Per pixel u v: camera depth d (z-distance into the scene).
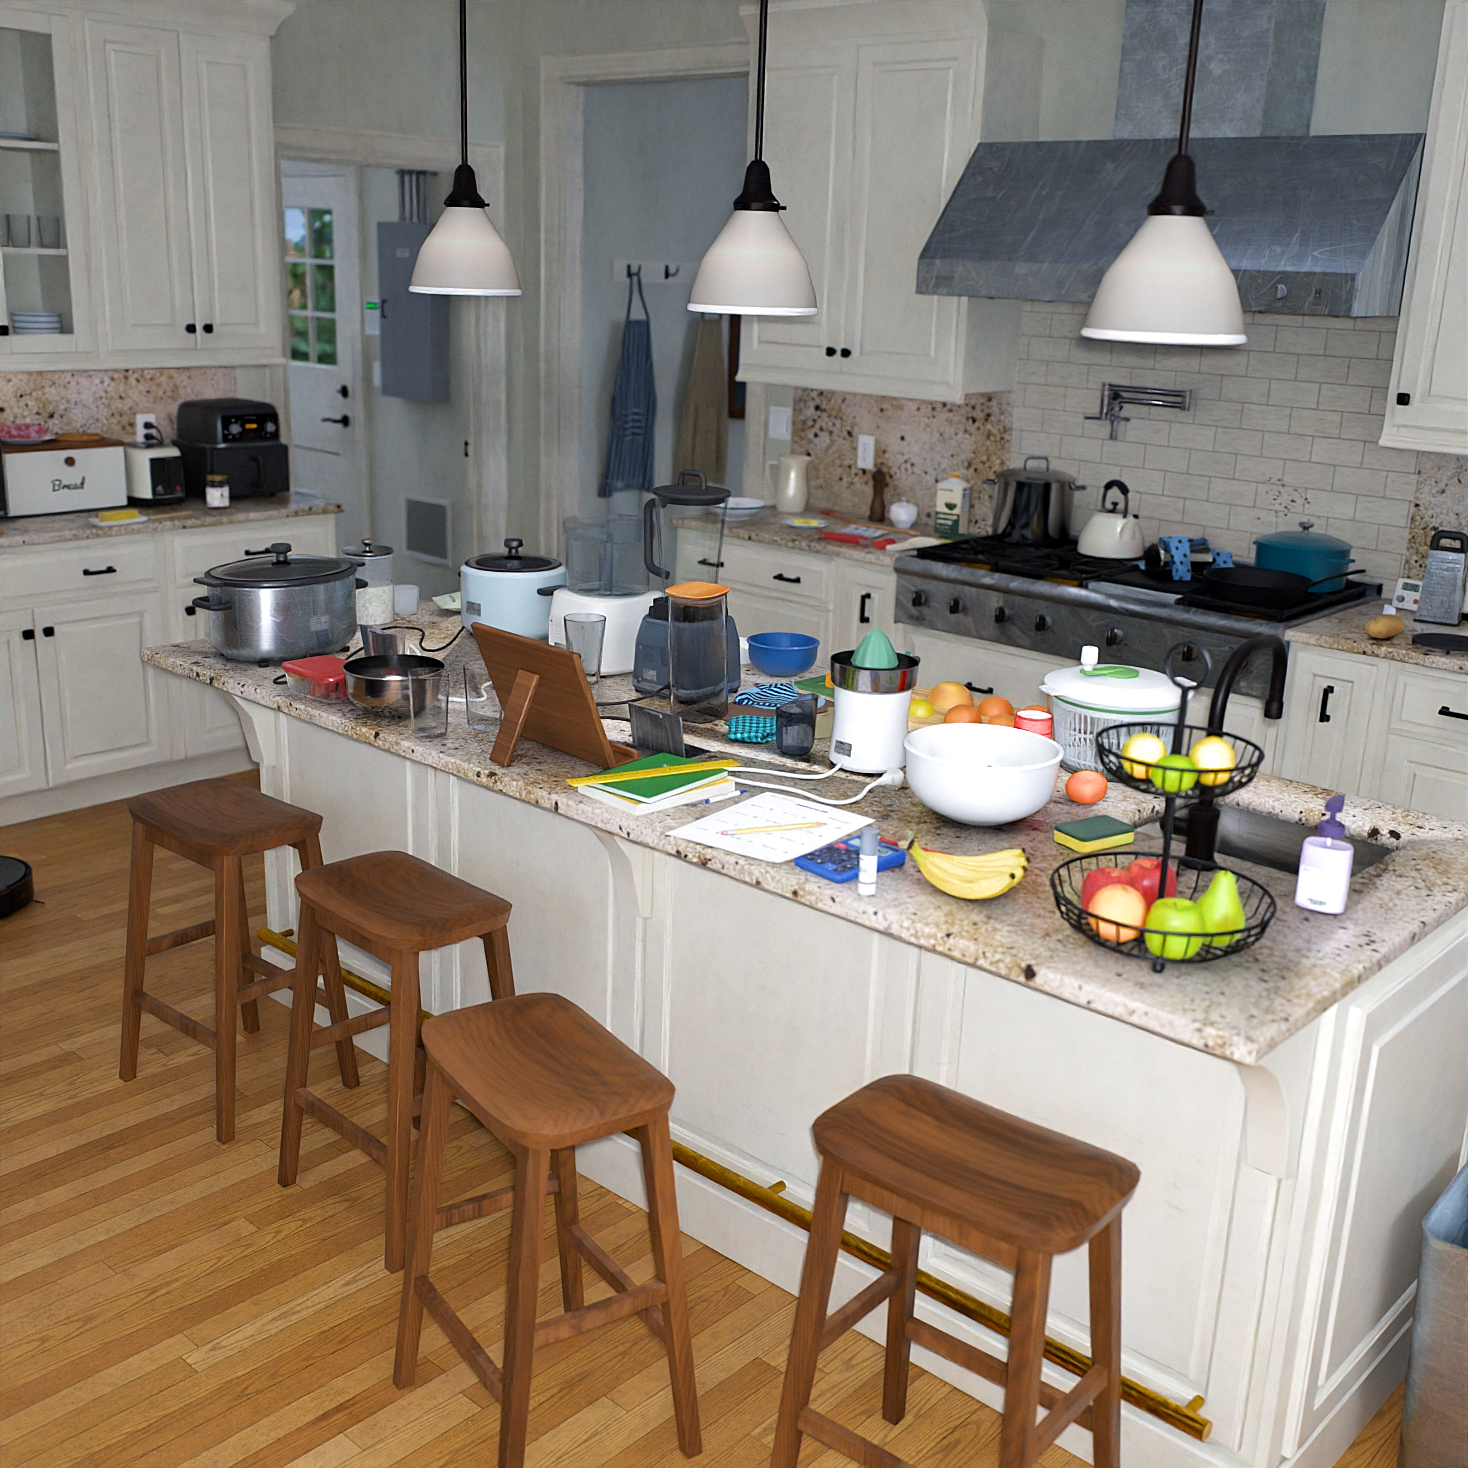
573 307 6.751
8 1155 3.295
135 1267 2.952
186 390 5.801
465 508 7.369
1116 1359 2.290
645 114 7.135
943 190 4.985
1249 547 4.879
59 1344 2.741
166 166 5.238
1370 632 4.094
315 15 5.878
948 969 2.571
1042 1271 2.053
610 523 7.514
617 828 2.624
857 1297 2.425
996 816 2.584
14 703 4.958
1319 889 2.322
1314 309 4.031
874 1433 2.601
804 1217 2.803
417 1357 2.740
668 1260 2.423
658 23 6.066
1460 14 3.919
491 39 6.458
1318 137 4.206
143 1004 3.521
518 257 6.791
